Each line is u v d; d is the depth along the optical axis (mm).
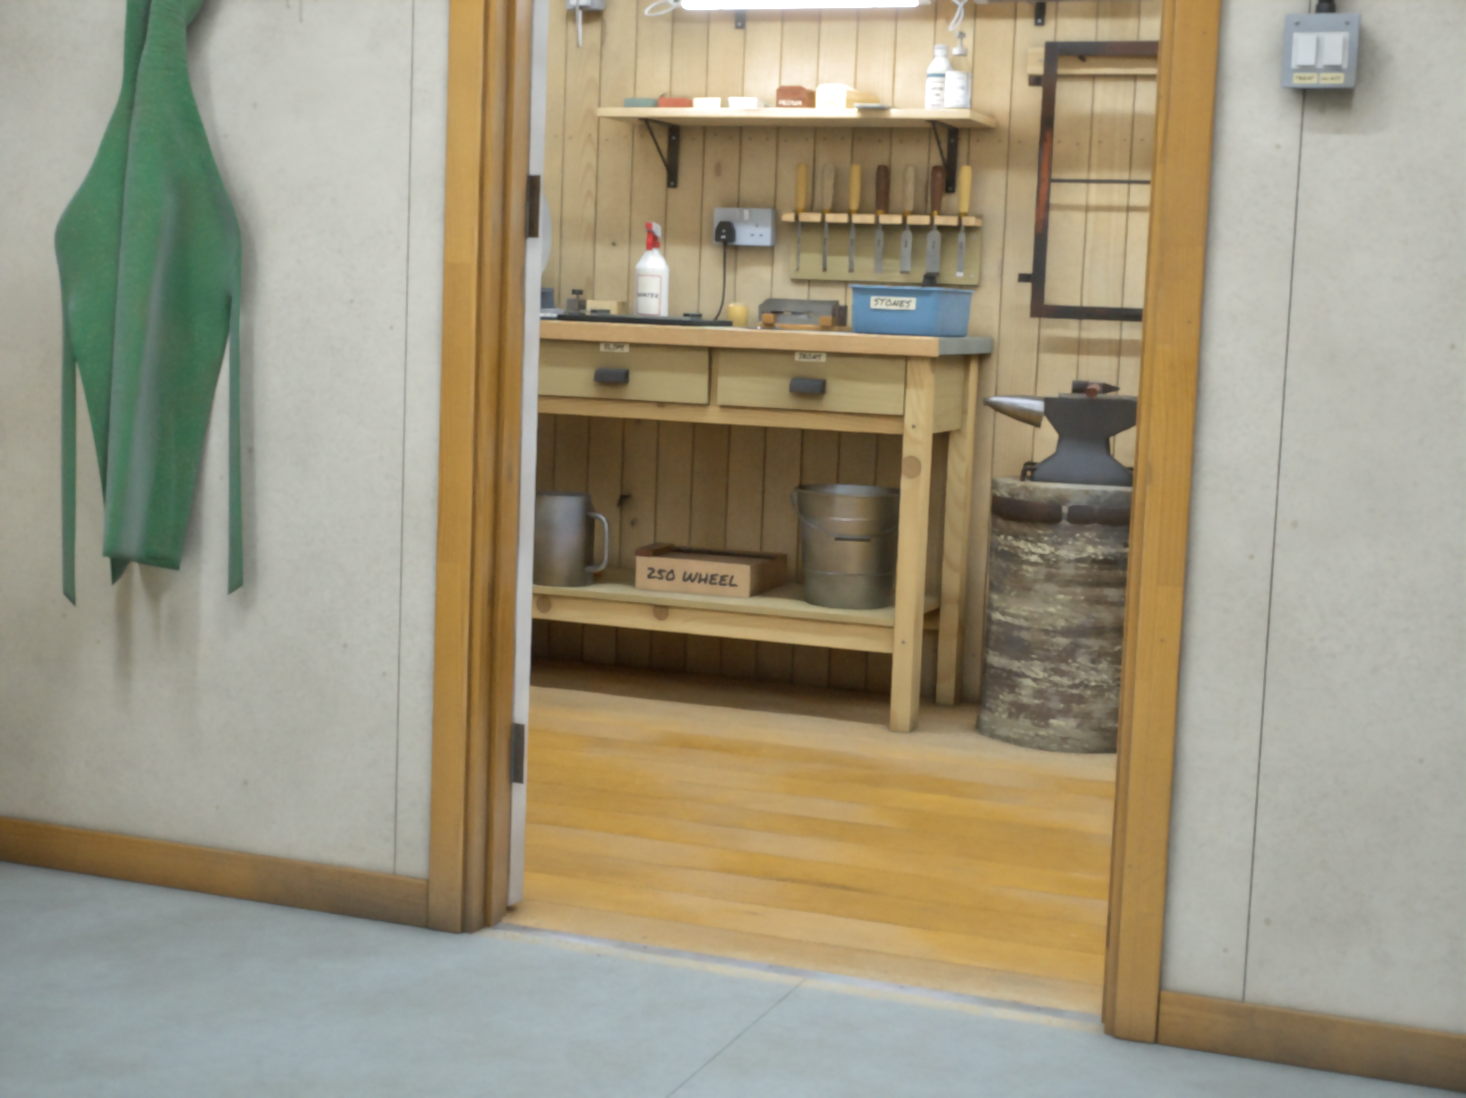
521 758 3167
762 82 5132
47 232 3256
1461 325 2537
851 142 5065
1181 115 2616
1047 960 3072
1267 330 2618
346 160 3059
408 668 3097
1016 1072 2615
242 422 3161
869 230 5054
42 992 2769
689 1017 2769
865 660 5168
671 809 3894
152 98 3051
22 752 3362
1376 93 2548
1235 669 2669
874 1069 2606
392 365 3061
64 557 3117
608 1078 2542
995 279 4970
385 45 3020
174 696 3248
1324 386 2600
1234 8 2598
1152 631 2686
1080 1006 2874
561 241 5359
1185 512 2658
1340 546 2610
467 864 3086
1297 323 2604
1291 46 2539
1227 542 2658
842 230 5078
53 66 3225
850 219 5030
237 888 3224
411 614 3087
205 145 3091
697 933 3138
